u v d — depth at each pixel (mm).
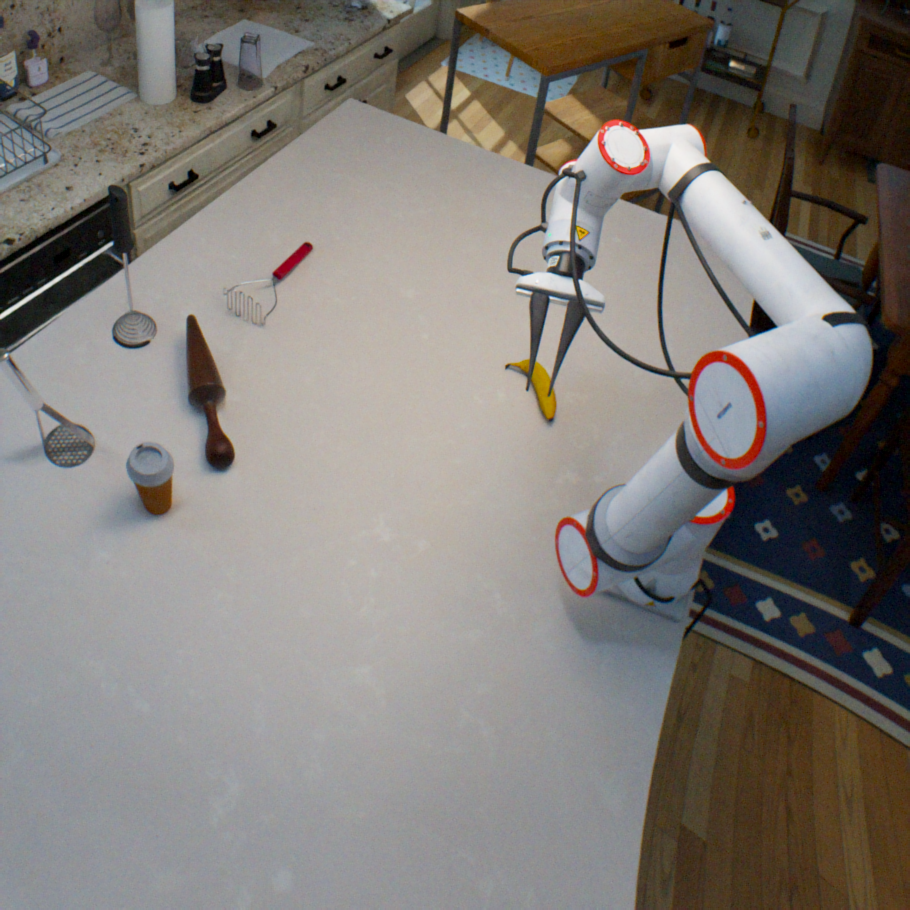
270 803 699
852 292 2001
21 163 1779
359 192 1924
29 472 1081
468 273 1683
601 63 2602
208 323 1465
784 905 1163
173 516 1065
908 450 1717
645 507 777
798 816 1274
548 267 1004
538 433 1290
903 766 1357
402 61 4678
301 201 1866
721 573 1808
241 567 1002
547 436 1285
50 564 941
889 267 1930
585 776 745
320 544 1057
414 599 982
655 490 760
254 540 1049
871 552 1822
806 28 4263
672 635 920
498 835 687
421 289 1624
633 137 982
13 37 2088
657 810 1276
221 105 2153
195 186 2106
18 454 1107
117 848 644
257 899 623
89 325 1409
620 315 1586
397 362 1428
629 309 1605
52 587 908
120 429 1201
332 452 1223
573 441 1275
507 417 1322
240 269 1621
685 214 943
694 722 1435
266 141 2367
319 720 798
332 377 1378
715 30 4607
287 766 739
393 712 817
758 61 4469
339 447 1234
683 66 2956
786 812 1278
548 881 653
